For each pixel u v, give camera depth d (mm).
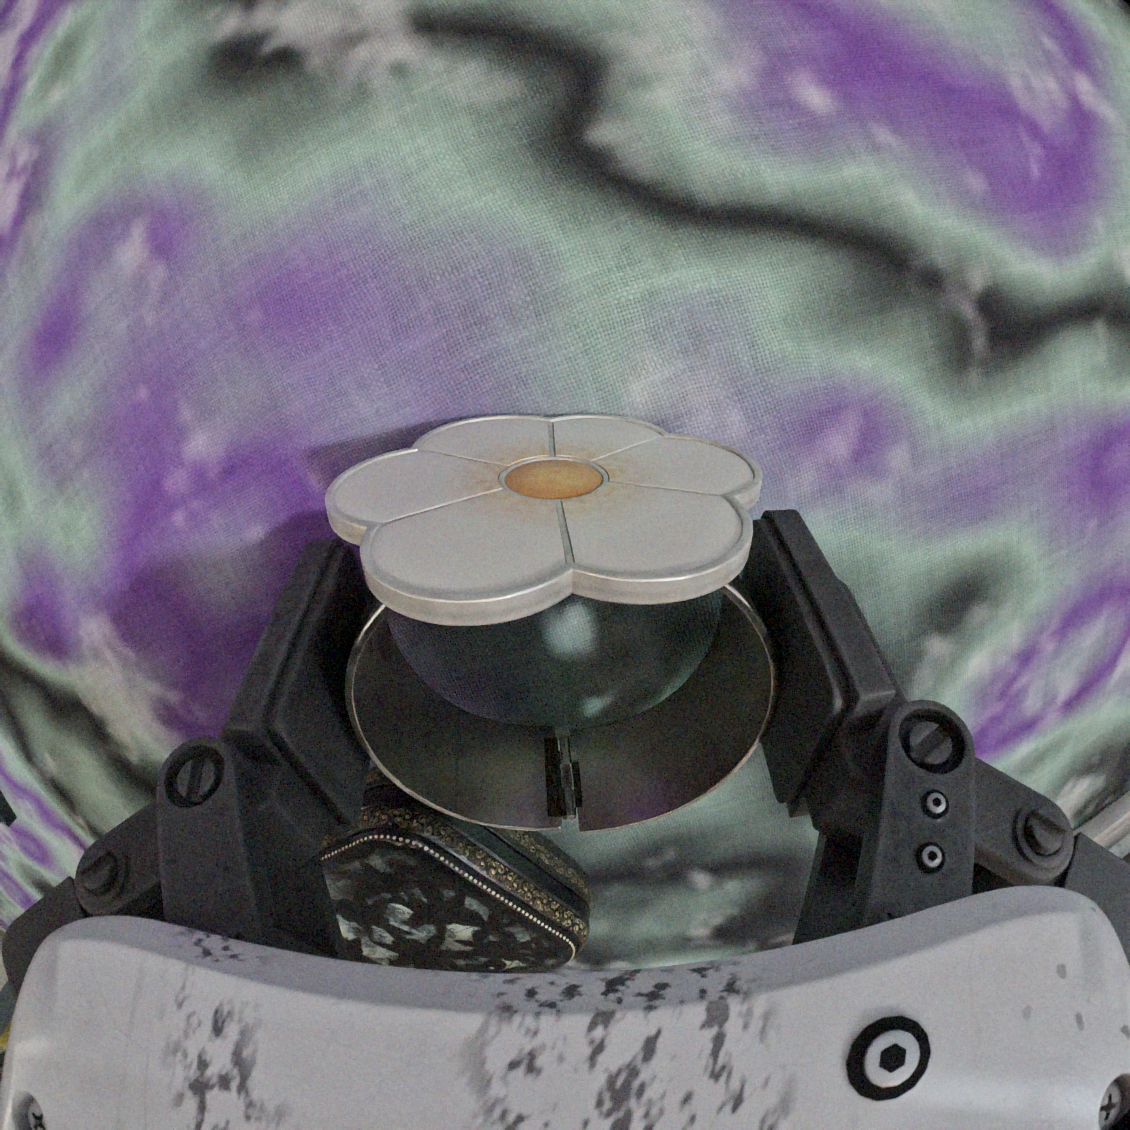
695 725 102
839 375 90
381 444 99
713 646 105
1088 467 90
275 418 98
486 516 64
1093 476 90
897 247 79
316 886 64
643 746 108
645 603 54
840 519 99
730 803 127
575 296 88
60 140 72
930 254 79
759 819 129
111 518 108
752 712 85
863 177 75
